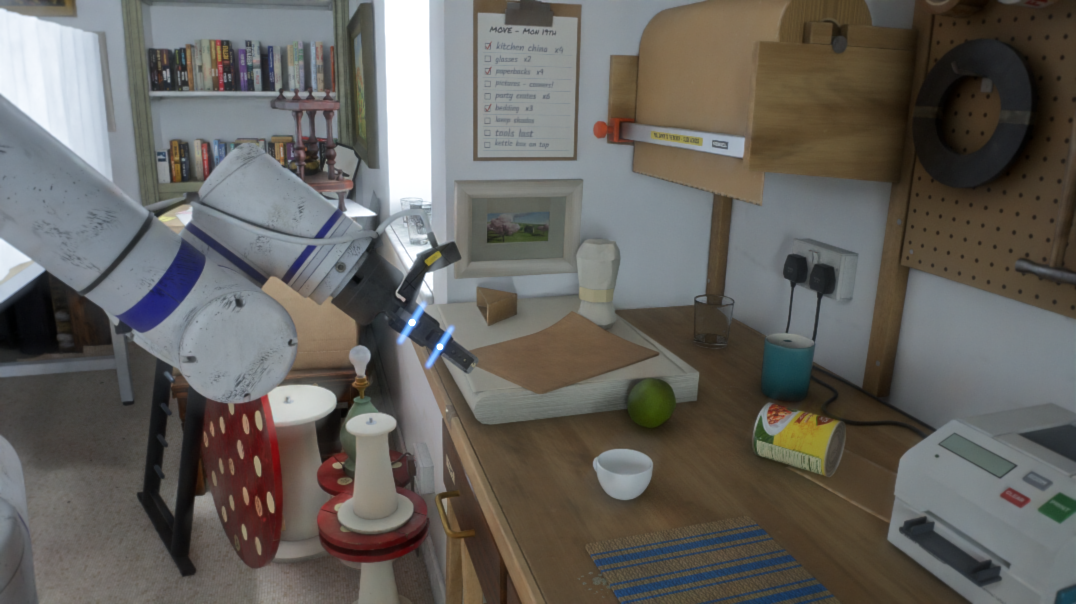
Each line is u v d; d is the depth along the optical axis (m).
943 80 1.029
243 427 2.029
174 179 3.868
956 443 0.785
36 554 2.187
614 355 1.273
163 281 0.596
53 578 2.082
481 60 1.499
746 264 1.667
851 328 1.344
